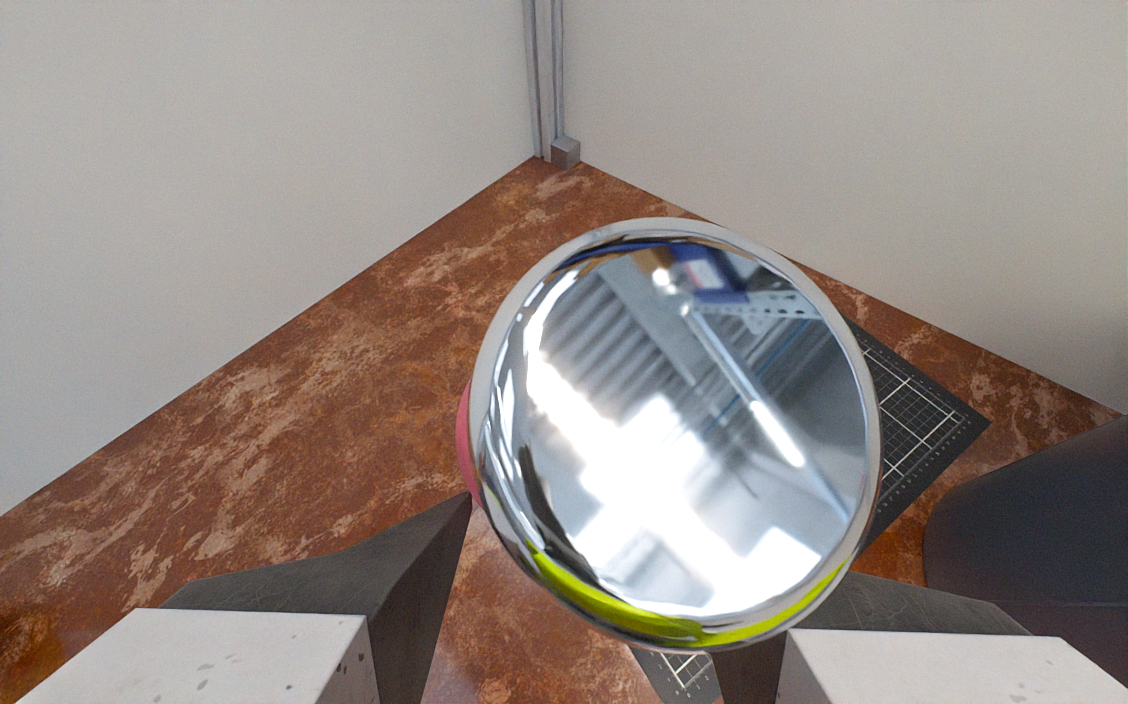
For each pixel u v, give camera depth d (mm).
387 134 486
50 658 339
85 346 380
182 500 406
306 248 489
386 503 397
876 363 457
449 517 100
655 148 578
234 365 492
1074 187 337
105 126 313
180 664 52
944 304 462
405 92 475
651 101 535
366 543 85
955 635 55
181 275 407
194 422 452
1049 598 246
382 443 431
